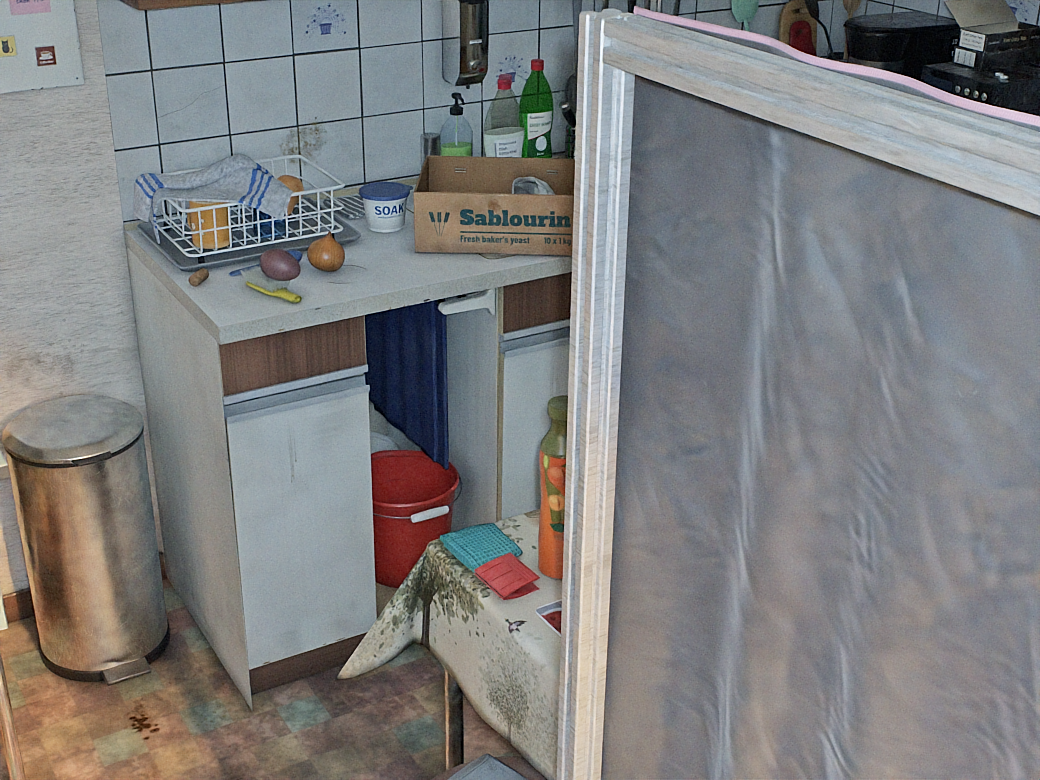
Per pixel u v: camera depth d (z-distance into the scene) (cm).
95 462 267.9
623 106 94.8
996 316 74.2
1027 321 72.8
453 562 192.1
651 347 103.1
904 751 88.8
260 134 294.8
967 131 66.6
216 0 248.7
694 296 98.2
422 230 273.8
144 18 272.3
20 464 268.2
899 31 320.1
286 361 253.2
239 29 283.3
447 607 194.1
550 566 187.5
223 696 285.5
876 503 85.8
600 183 96.3
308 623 279.9
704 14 344.2
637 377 105.2
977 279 74.5
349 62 299.0
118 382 299.9
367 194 283.3
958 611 82.2
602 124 94.4
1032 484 75.2
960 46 292.8
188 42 278.8
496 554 192.2
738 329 96.0
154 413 299.2
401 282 261.5
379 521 292.8
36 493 269.5
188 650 299.6
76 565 276.1
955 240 74.9
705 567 106.3
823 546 92.8
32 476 267.9
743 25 352.1
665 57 87.2
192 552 296.6
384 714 281.1
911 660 86.0
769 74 78.0
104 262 287.6
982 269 74.0
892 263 80.8
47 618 284.5
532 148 321.7
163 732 274.9
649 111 96.5
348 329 257.5
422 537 295.5
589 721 119.4
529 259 273.8
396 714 281.1
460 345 294.9
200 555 290.7
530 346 281.3
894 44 321.6
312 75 295.7
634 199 100.3
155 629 294.3
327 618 282.0
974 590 80.7
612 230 99.1
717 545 104.5
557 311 282.2
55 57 264.7
